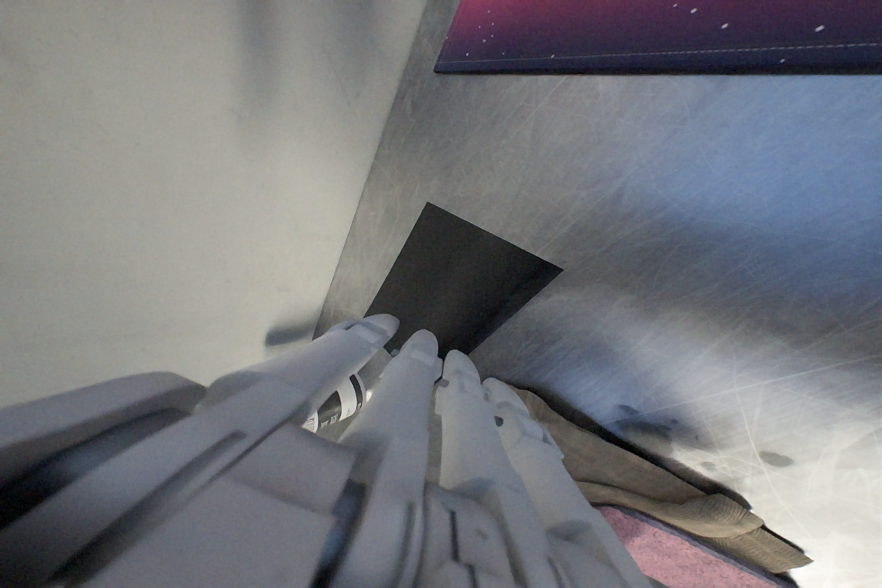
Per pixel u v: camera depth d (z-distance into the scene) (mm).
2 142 124
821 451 94
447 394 60
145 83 137
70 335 201
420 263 210
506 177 159
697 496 116
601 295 133
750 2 90
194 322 260
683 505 113
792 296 93
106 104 134
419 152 203
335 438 387
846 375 88
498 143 159
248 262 249
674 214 111
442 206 195
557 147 138
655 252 117
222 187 192
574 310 143
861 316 85
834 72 82
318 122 200
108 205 162
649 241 118
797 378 95
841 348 88
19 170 133
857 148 81
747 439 105
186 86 147
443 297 198
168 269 210
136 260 192
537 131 143
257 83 164
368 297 278
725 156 100
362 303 287
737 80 95
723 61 95
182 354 280
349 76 191
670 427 121
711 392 111
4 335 176
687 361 114
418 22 193
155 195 172
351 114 211
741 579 107
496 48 150
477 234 171
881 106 78
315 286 331
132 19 122
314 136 206
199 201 190
